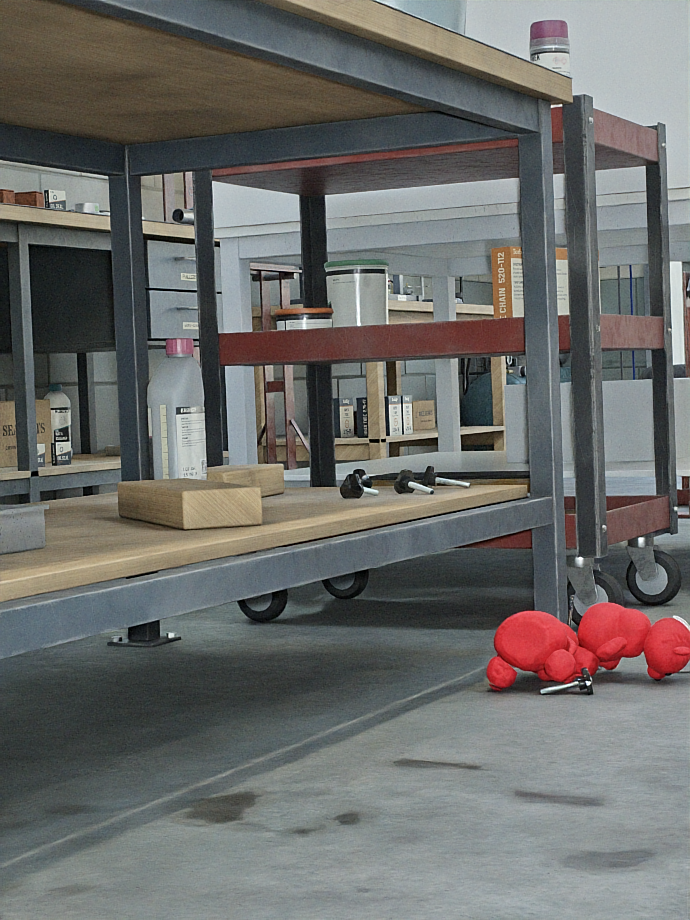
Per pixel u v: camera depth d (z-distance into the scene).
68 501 2.728
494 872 1.542
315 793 1.867
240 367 3.773
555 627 2.410
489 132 2.707
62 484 4.811
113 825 1.763
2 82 2.356
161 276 5.230
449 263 4.677
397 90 2.231
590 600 2.961
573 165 2.898
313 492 2.716
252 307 6.820
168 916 1.450
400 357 3.059
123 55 2.200
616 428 3.820
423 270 4.552
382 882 1.524
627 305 9.225
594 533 2.915
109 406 6.088
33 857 1.652
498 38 3.453
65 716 2.372
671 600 3.337
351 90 2.527
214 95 2.525
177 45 2.150
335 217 3.635
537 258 2.678
